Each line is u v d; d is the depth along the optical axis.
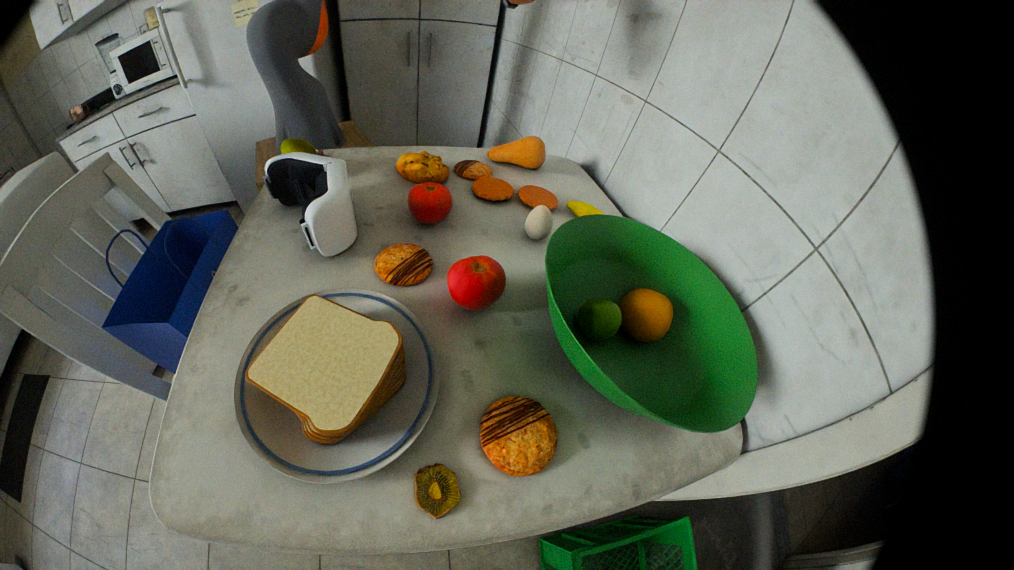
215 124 0.875
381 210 0.402
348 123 0.912
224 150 0.983
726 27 0.152
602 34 0.392
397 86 1.085
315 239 0.302
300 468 0.195
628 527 0.635
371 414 0.223
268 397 0.233
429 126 1.271
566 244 0.279
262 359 0.206
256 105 0.853
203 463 0.201
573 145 0.604
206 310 0.290
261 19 0.406
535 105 0.757
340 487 0.204
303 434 0.220
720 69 0.197
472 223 0.394
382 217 0.393
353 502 0.199
